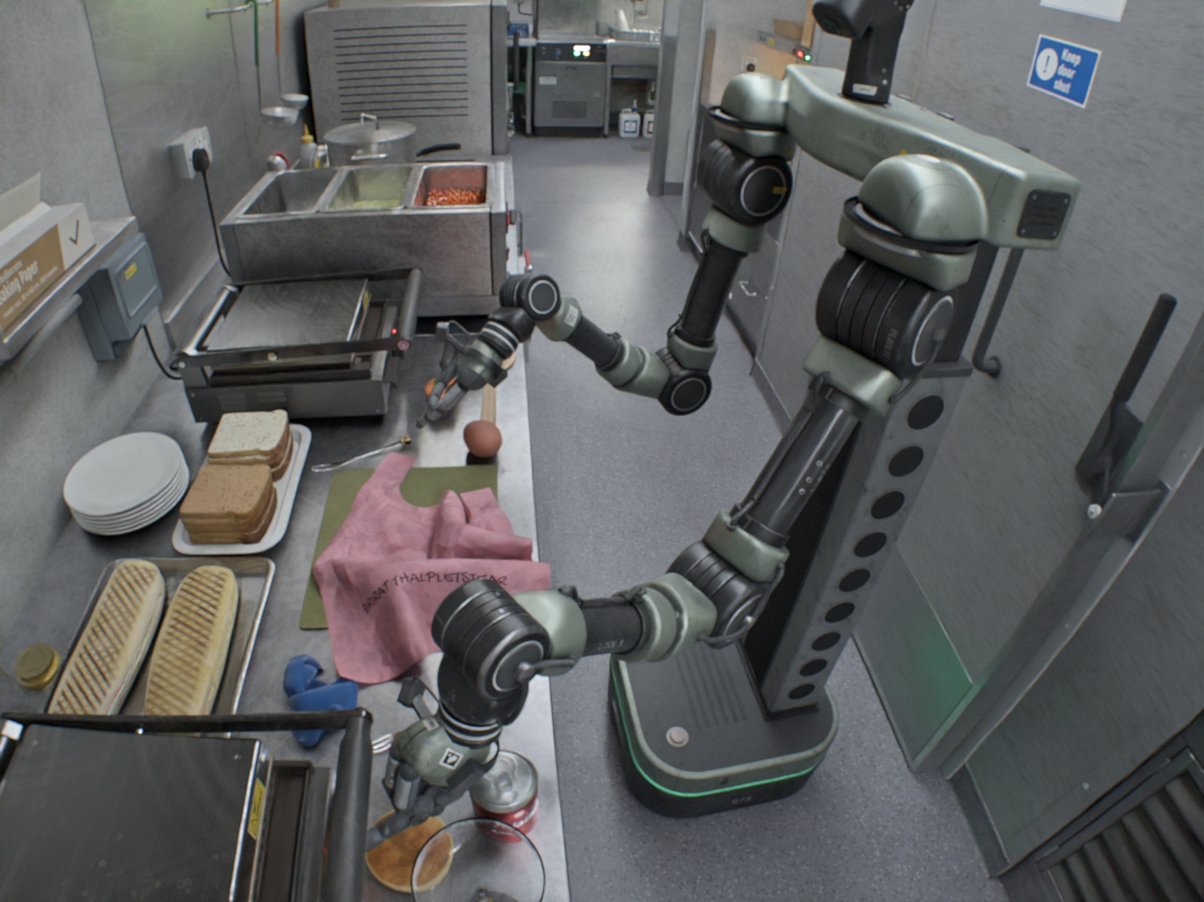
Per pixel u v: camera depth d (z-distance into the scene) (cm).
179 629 76.2
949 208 58.4
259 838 51.1
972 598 138.5
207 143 142.9
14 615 81.0
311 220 127.8
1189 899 87.6
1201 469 89.9
